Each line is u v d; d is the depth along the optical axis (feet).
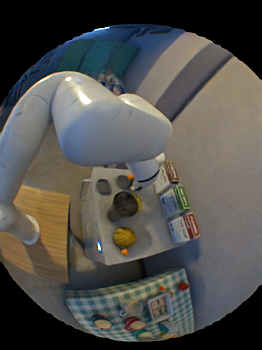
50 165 4.436
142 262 4.124
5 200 0.411
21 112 0.275
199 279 2.110
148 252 1.872
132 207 1.553
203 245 2.252
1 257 1.254
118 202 1.499
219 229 2.000
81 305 1.122
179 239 2.069
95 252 2.106
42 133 0.444
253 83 0.946
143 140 0.502
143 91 3.127
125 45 4.425
